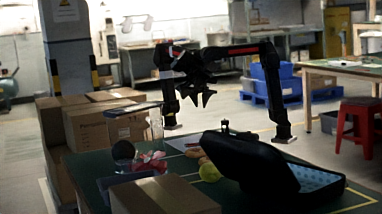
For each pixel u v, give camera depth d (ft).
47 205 11.217
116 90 12.772
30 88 25.318
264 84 19.713
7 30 24.376
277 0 29.474
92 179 5.938
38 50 25.116
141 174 5.509
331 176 4.970
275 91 6.615
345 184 5.127
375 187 10.722
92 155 6.955
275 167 4.129
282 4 29.649
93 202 5.203
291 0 29.828
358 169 11.927
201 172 5.459
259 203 4.837
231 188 5.296
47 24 12.957
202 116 19.073
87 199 5.301
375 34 12.755
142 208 3.896
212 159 4.847
